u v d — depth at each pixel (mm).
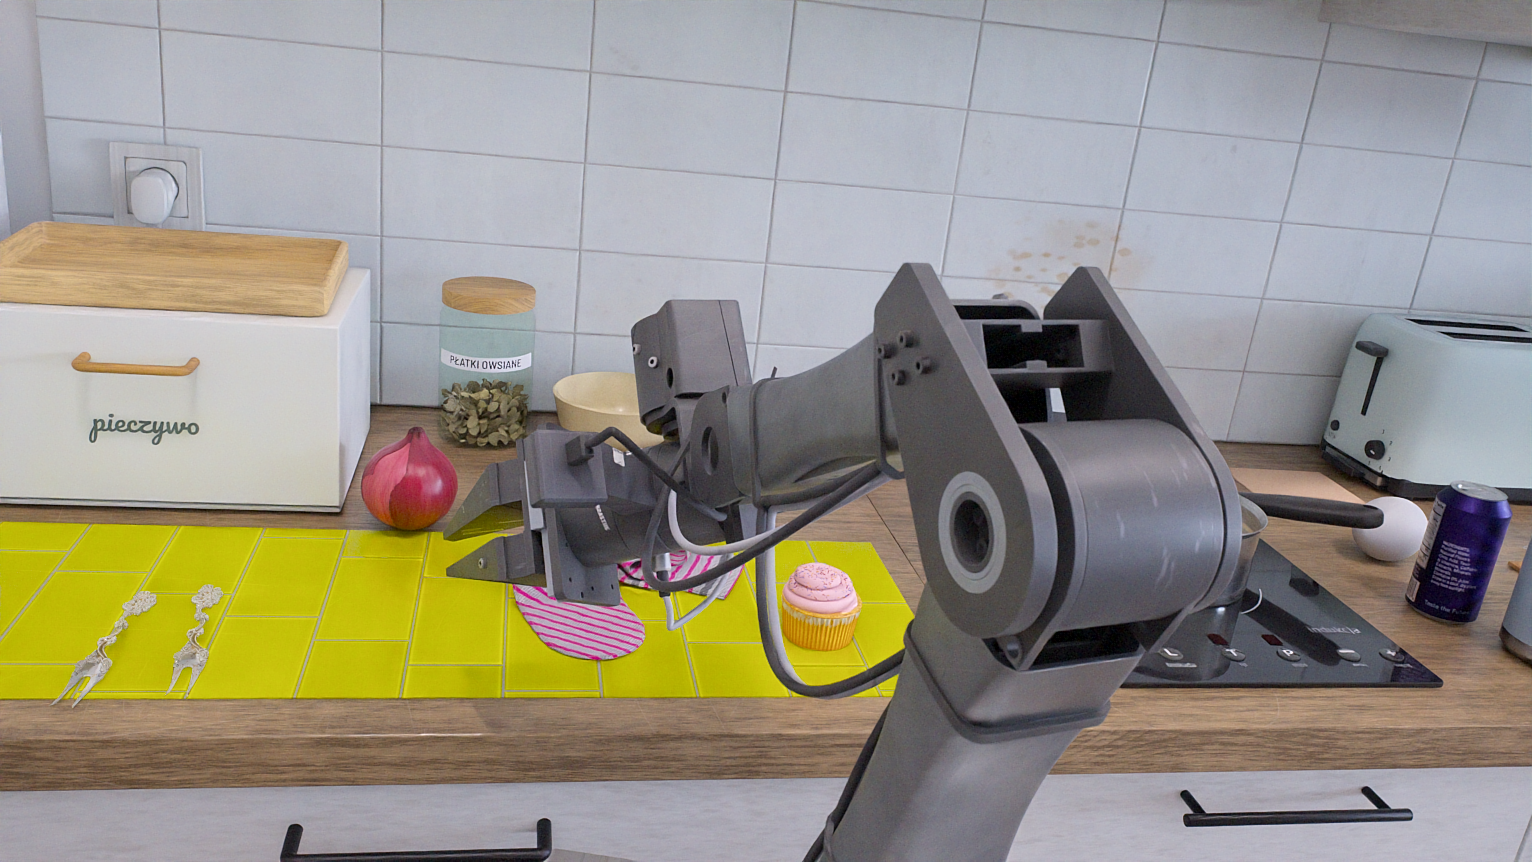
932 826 446
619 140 1263
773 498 528
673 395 668
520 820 826
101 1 1136
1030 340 436
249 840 795
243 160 1205
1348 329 1494
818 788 861
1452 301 1506
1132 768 879
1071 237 1388
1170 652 967
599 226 1289
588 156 1263
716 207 1304
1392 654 1005
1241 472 1415
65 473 990
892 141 1313
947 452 383
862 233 1343
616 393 1325
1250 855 984
